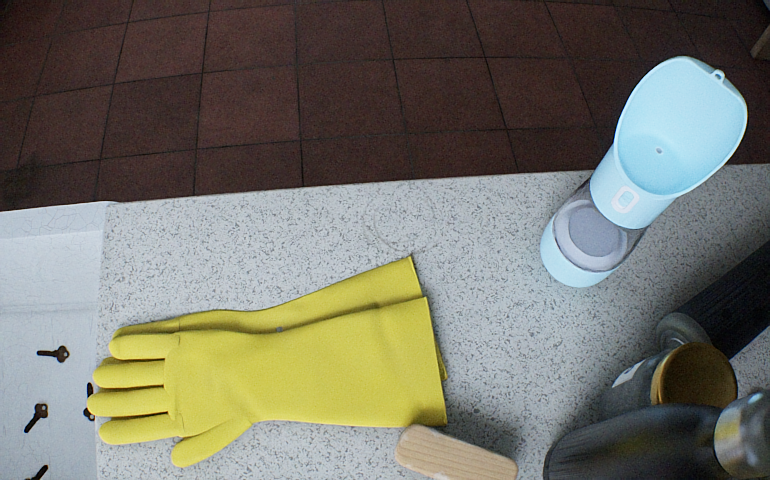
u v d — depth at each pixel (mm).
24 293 677
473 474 406
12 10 1869
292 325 485
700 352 379
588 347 491
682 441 257
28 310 720
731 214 565
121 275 493
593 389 473
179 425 427
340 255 516
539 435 454
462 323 495
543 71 1827
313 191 543
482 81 1785
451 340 488
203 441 421
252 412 436
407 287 500
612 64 1873
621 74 1855
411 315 479
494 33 1890
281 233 522
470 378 474
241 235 519
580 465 355
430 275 513
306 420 439
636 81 1848
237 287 497
